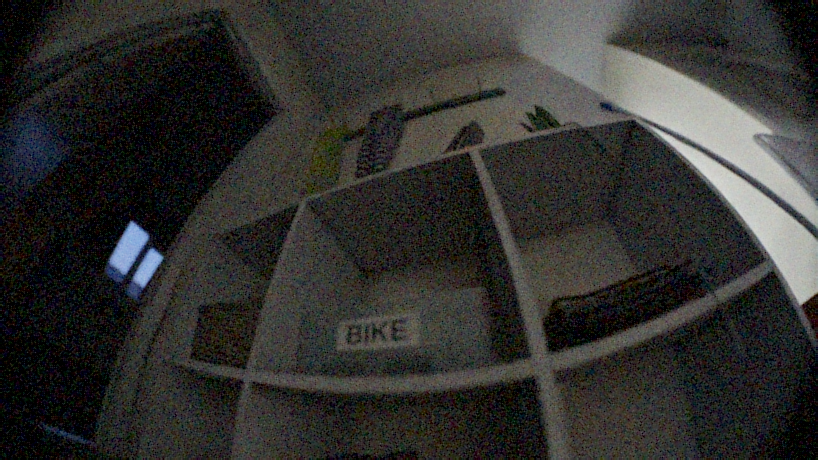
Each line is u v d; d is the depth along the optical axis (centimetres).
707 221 20.4
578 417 31.1
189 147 222.5
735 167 29.2
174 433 27.4
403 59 181.6
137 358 41.9
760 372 9.0
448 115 118.9
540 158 40.5
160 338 52.8
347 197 47.1
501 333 47.1
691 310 13.7
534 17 146.6
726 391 13.9
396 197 47.5
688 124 97.3
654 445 21.2
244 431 20.5
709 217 19.9
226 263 56.9
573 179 43.7
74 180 112.3
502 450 32.4
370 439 40.2
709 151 37.1
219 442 36.1
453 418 39.1
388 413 43.1
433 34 165.2
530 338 19.2
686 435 18.7
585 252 50.9
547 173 42.9
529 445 23.2
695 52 105.1
